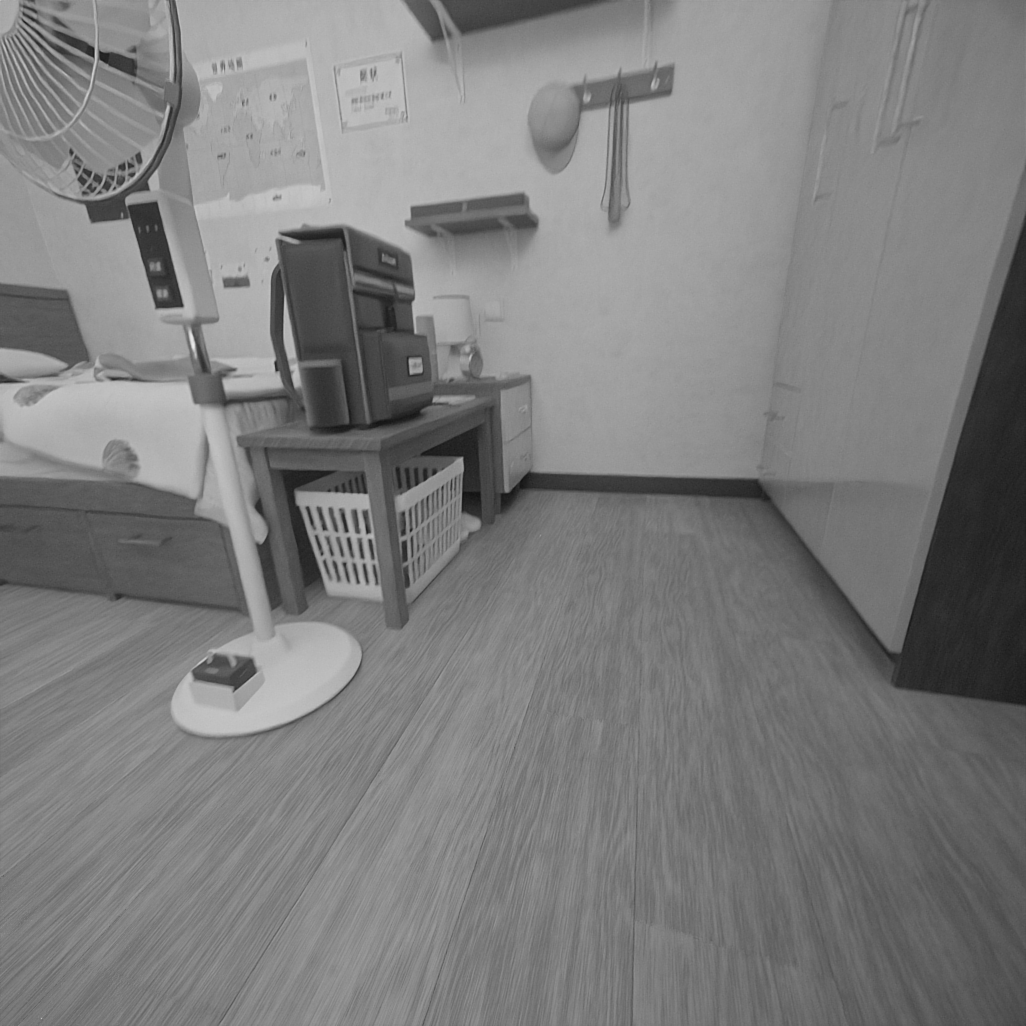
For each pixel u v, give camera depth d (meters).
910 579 0.821
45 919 0.579
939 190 0.810
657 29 1.576
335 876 0.604
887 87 0.942
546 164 1.765
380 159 1.919
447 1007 0.484
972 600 0.806
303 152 1.988
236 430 1.104
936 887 0.574
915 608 0.833
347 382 1.043
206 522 1.136
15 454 1.283
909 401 0.850
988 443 0.731
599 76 1.652
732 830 0.641
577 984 0.496
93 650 1.097
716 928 0.538
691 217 1.707
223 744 0.815
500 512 1.897
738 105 1.581
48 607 1.299
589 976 0.502
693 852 0.615
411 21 1.747
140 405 1.086
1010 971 0.502
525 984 0.498
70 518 1.255
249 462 1.158
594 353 1.936
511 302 1.958
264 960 0.527
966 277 0.723
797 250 1.582
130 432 1.097
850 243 1.156
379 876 0.601
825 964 0.507
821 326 1.309
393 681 0.948
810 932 0.533
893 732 0.789
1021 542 0.762
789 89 1.538
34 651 1.105
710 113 1.606
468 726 0.828
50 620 1.233
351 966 0.518
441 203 1.750
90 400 1.136
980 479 0.749
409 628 1.126
